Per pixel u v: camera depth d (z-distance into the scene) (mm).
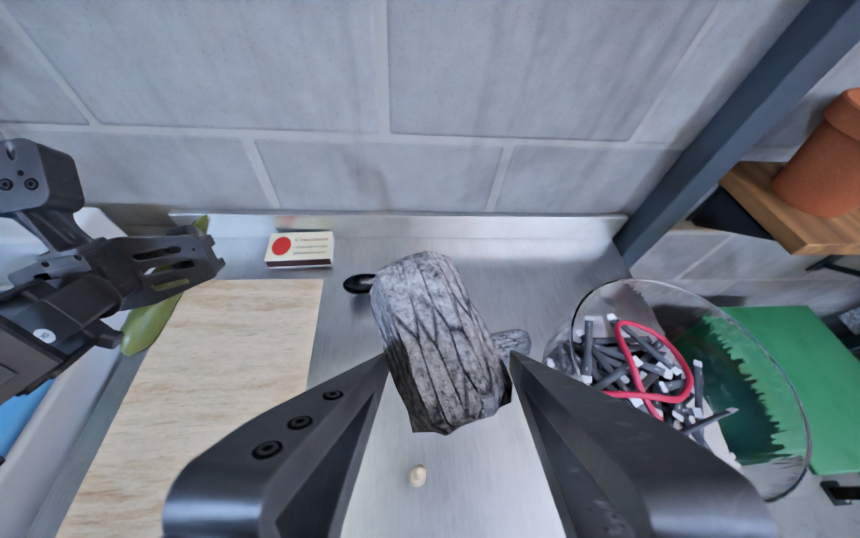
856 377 728
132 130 433
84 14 331
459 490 374
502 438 411
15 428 353
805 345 771
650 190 583
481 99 428
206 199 537
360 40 365
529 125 464
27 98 393
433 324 112
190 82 389
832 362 748
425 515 357
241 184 517
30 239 407
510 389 118
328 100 417
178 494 57
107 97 397
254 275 538
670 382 398
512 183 550
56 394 392
